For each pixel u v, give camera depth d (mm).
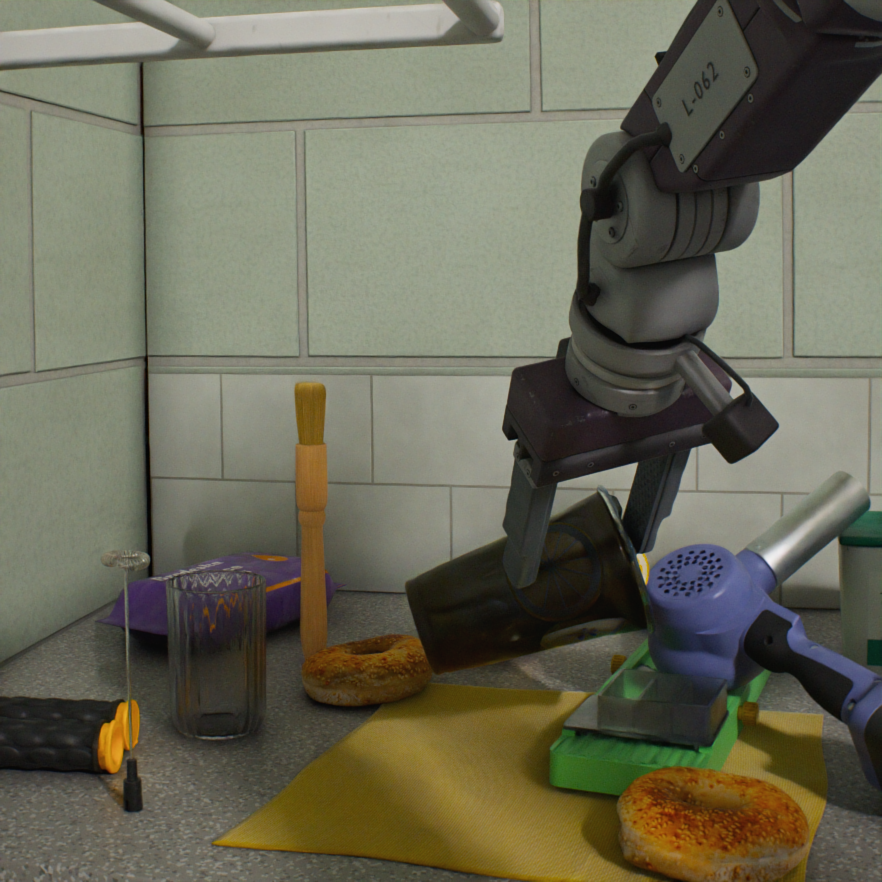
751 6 493
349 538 1261
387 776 786
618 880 641
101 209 1208
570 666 1010
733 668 835
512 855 673
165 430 1299
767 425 629
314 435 1013
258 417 1277
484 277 1228
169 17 442
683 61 545
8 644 1039
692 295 637
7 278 1041
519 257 1220
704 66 530
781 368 1172
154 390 1300
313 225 1264
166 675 997
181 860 673
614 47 1192
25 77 1068
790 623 809
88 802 750
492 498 1228
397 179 1243
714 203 599
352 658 923
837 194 1153
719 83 522
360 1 1244
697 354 667
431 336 1242
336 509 1263
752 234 1171
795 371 1168
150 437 1303
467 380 1228
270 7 1265
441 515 1239
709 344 1184
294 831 706
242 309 1284
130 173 1271
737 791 673
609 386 671
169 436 1299
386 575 1254
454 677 987
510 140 1217
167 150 1295
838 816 713
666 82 561
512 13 1211
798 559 905
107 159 1220
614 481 1201
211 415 1288
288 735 863
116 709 830
